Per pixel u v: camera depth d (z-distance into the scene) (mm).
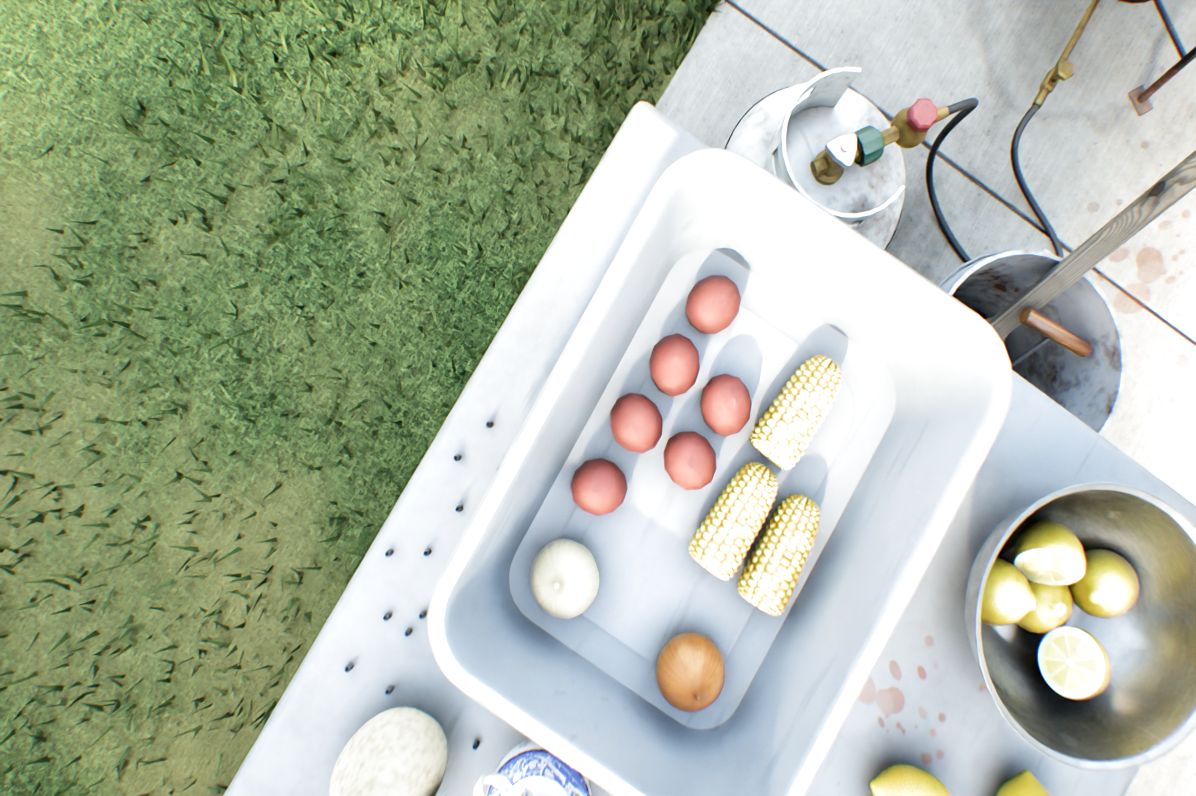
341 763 649
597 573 682
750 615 711
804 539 673
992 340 594
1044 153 1479
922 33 1486
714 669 662
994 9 1488
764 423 686
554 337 724
